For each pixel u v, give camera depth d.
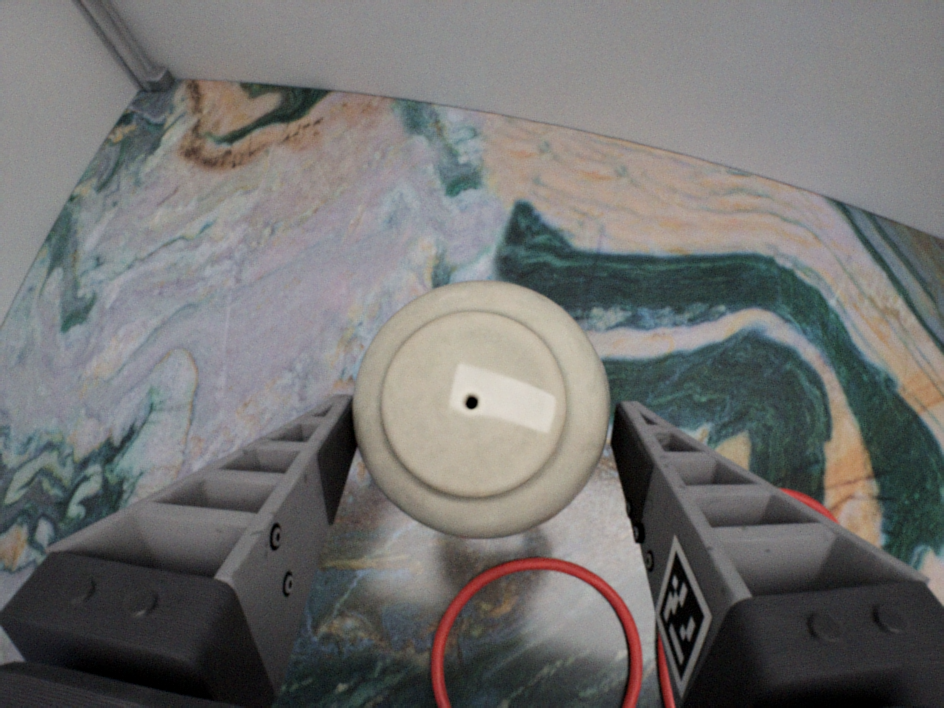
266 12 0.363
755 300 0.343
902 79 0.248
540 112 0.394
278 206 0.399
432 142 0.407
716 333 0.338
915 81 0.245
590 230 0.370
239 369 0.358
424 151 0.404
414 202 0.389
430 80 0.395
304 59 0.406
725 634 0.058
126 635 0.053
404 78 0.400
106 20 0.378
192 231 0.400
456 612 0.291
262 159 0.417
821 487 0.300
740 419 0.319
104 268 0.398
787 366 0.327
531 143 0.399
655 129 0.371
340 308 0.366
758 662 0.050
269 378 0.354
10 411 0.364
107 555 0.071
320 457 0.097
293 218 0.394
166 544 0.077
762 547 0.069
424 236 0.379
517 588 0.299
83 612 0.055
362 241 0.382
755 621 0.054
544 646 0.287
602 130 0.391
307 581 0.090
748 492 0.080
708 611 0.063
